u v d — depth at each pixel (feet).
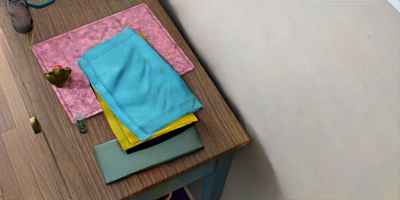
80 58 2.986
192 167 2.684
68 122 2.769
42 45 3.053
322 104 2.076
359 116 1.868
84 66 2.955
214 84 3.020
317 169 2.335
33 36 3.106
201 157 2.711
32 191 5.144
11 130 5.535
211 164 3.055
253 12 2.325
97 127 2.766
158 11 3.320
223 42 2.784
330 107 2.028
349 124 1.949
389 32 1.554
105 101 2.820
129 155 2.643
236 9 2.476
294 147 2.468
